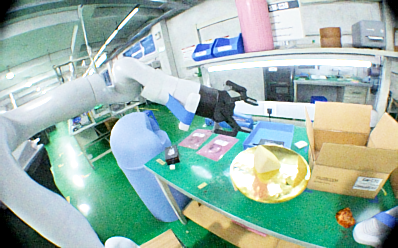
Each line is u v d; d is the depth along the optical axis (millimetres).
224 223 921
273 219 381
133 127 880
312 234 284
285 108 834
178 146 958
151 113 3374
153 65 4779
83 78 216
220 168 684
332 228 268
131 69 264
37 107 164
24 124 152
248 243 733
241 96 346
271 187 394
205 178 642
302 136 746
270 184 406
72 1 1238
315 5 1690
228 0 2663
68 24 2123
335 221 282
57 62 4715
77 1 1302
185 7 2976
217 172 663
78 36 2985
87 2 1456
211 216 1002
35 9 892
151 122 1194
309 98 2580
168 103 304
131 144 848
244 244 734
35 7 860
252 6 551
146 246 510
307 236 285
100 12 2517
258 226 375
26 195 114
